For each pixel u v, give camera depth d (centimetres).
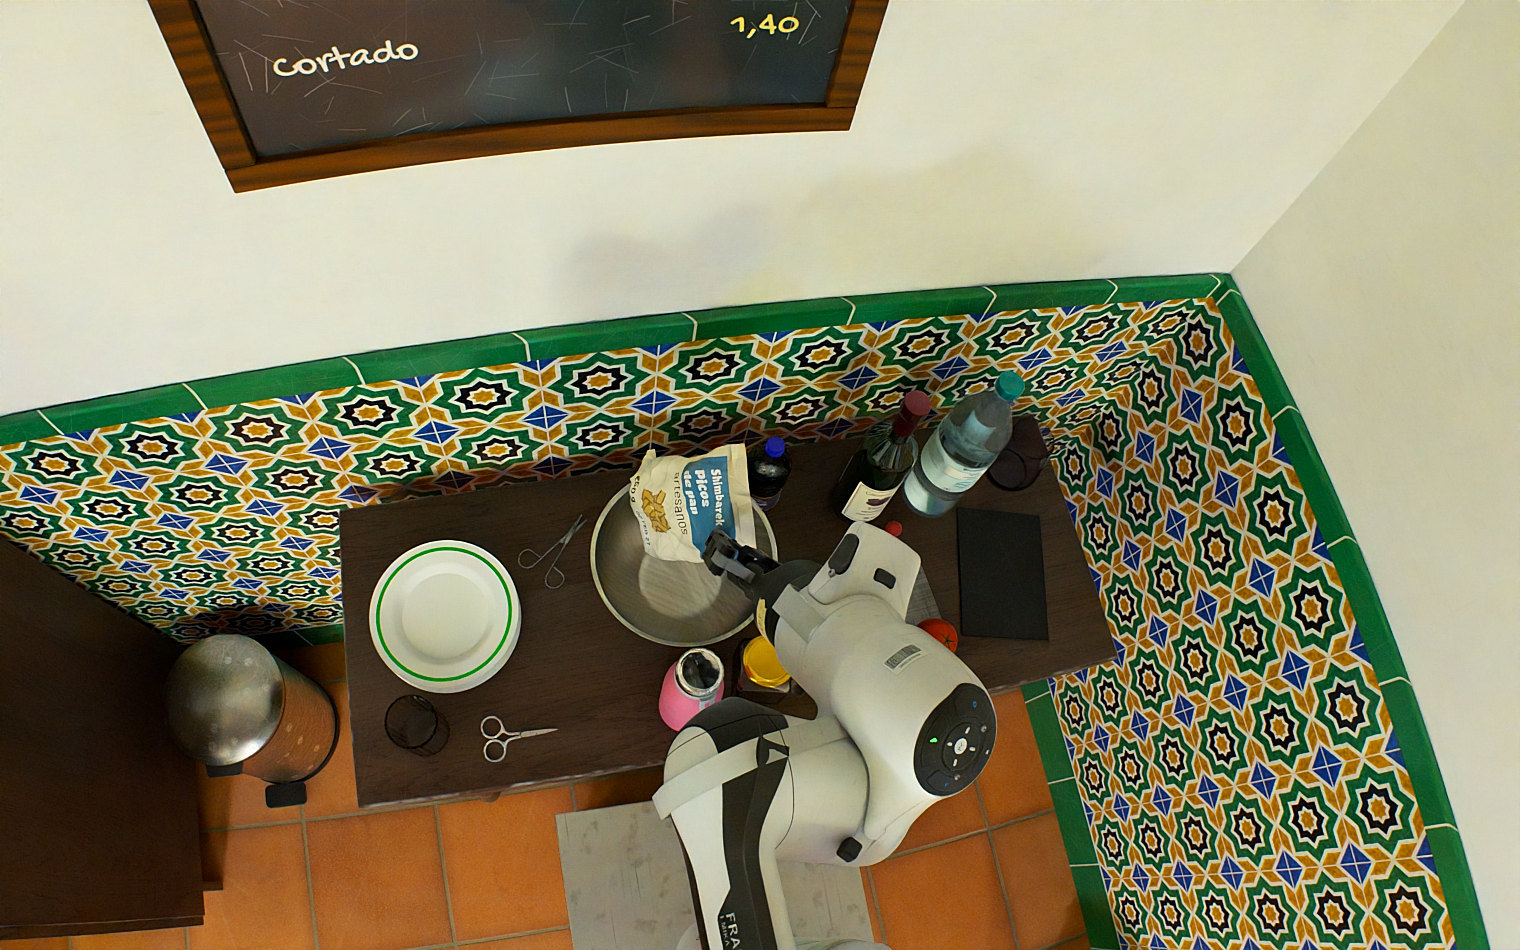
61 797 109.6
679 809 51.6
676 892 104.2
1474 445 80.5
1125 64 75.5
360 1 54.2
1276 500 113.3
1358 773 100.6
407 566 110.5
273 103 60.0
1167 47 73.8
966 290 107.6
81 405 86.8
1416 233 83.8
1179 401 132.1
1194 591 134.1
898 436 104.7
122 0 48.5
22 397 83.5
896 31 68.4
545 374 105.4
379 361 93.8
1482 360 77.9
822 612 60.5
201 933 154.3
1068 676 177.3
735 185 83.1
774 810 49.8
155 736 145.0
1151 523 143.9
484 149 69.4
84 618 126.9
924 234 96.4
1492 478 78.5
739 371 114.8
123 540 118.7
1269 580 116.4
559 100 67.5
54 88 52.5
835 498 123.5
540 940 164.4
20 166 57.4
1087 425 159.0
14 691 103.1
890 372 123.7
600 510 121.7
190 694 139.3
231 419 97.6
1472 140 73.5
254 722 140.2
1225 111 83.6
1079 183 92.1
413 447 114.3
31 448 91.1
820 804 51.7
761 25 64.6
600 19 61.0
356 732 104.9
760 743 50.5
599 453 128.1
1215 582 128.7
